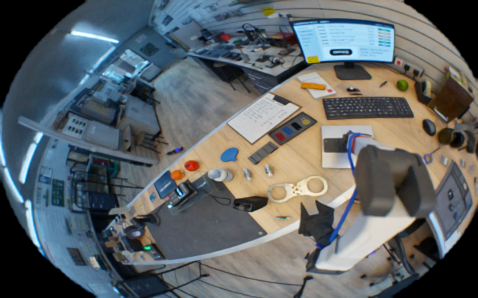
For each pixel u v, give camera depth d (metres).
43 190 0.905
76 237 0.901
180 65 3.914
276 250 1.013
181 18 1.293
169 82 3.504
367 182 0.112
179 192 0.556
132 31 2.012
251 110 0.720
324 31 0.343
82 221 1.342
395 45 0.265
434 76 0.195
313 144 0.535
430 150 0.279
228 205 0.576
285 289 0.666
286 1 0.385
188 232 0.594
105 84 2.373
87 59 1.292
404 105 0.373
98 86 2.016
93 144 1.241
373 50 0.346
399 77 0.416
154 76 4.538
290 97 0.661
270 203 0.514
